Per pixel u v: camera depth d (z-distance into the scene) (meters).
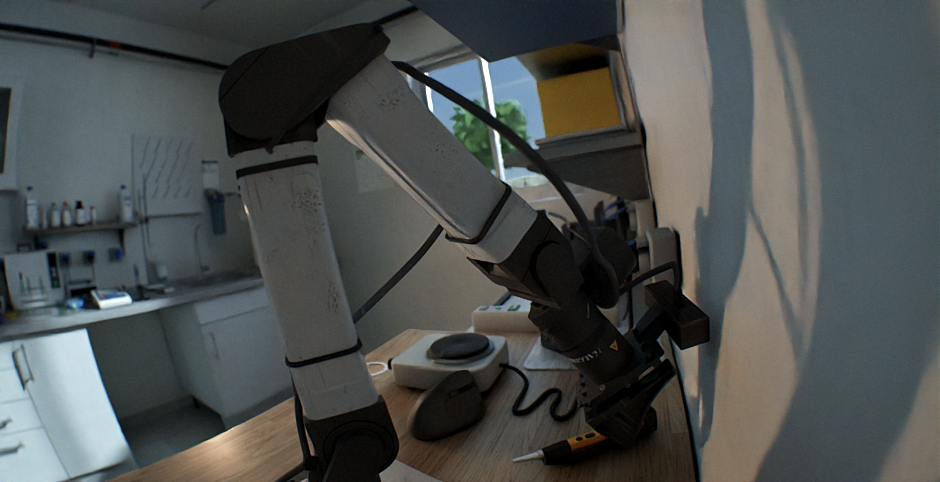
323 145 2.629
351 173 2.508
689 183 0.345
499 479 0.301
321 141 2.639
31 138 1.151
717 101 0.205
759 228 0.156
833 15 0.059
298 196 0.234
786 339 0.113
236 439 0.379
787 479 0.071
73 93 1.420
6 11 0.864
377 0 2.426
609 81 1.235
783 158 0.119
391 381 0.585
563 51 1.139
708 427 0.232
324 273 0.237
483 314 0.816
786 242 0.121
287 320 0.223
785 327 0.116
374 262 2.426
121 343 1.504
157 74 2.006
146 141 1.904
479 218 0.283
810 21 0.073
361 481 0.207
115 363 1.421
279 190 0.228
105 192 1.613
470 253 0.317
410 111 0.273
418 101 0.276
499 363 0.552
